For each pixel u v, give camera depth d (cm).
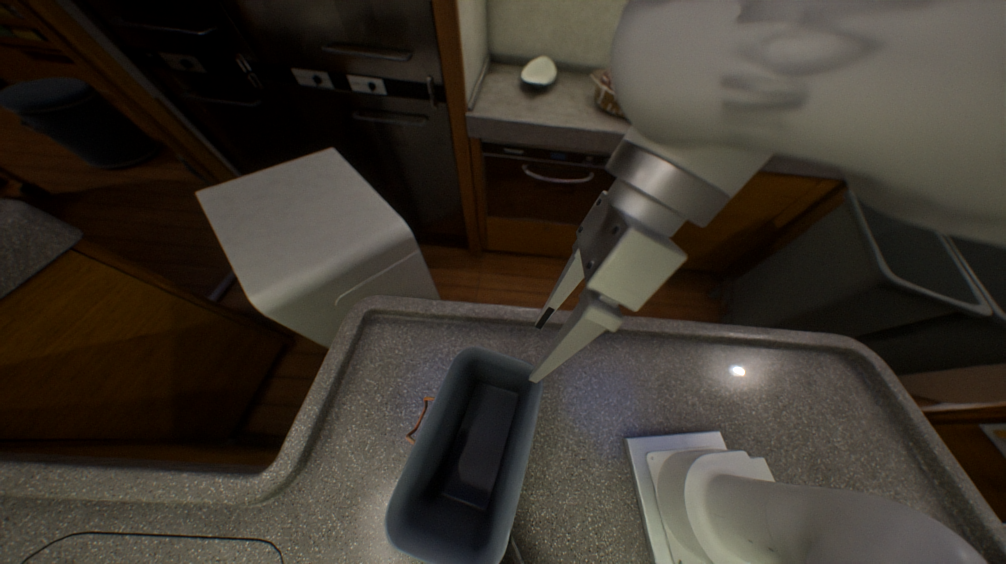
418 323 52.5
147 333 77.9
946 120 5.8
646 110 11.2
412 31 79.2
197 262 133.7
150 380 79.5
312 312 66.9
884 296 83.6
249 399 111.3
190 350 88.9
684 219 16.4
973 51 5.3
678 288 174.9
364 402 43.9
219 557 33.0
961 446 91.8
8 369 56.6
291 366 127.2
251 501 34.1
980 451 88.1
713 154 13.0
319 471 38.4
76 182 156.1
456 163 116.8
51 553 32.0
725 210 131.7
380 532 35.5
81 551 32.3
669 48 9.4
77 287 64.6
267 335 117.7
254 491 34.5
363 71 88.8
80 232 64.1
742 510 27.8
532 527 37.1
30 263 57.2
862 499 20.9
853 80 6.5
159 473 34.7
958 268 83.6
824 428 48.1
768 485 27.6
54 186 153.0
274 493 35.9
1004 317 73.1
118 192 154.7
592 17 119.7
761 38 7.5
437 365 48.3
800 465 44.4
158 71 92.1
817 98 7.0
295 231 67.8
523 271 171.4
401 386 45.8
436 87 91.9
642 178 14.6
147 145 170.1
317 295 64.7
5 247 54.2
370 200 76.5
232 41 83.7
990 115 5.4
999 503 83.9
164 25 81.2
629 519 38.5
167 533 33.7
